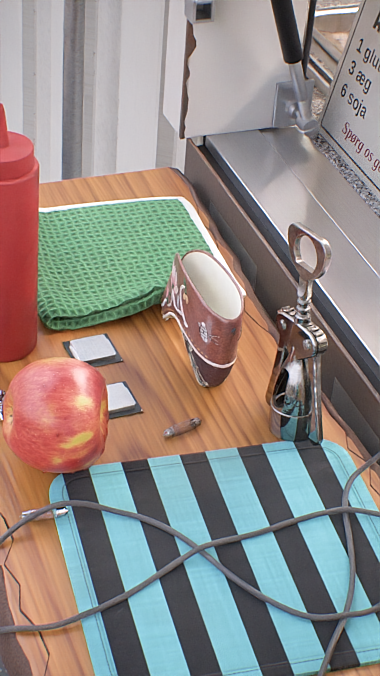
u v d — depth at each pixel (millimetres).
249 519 927
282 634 847
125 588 870
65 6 1489
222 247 1205
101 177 1287
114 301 1094
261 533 913
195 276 1060
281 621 856
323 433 1010
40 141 1969
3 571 880
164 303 1094
